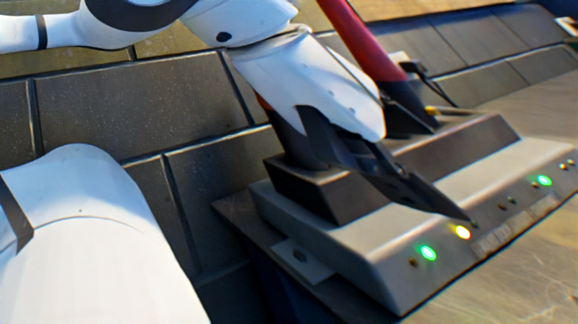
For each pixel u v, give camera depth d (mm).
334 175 230
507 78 565
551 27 726
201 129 355
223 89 394
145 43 402
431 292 175
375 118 146
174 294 72
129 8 147
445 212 128
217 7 177
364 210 218
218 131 360
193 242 291
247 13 168
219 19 179
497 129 299
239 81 407
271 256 224
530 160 260
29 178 131
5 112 312
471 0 658
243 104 392
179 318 64
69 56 364
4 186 119
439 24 610
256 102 395
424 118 304
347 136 150
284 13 164
